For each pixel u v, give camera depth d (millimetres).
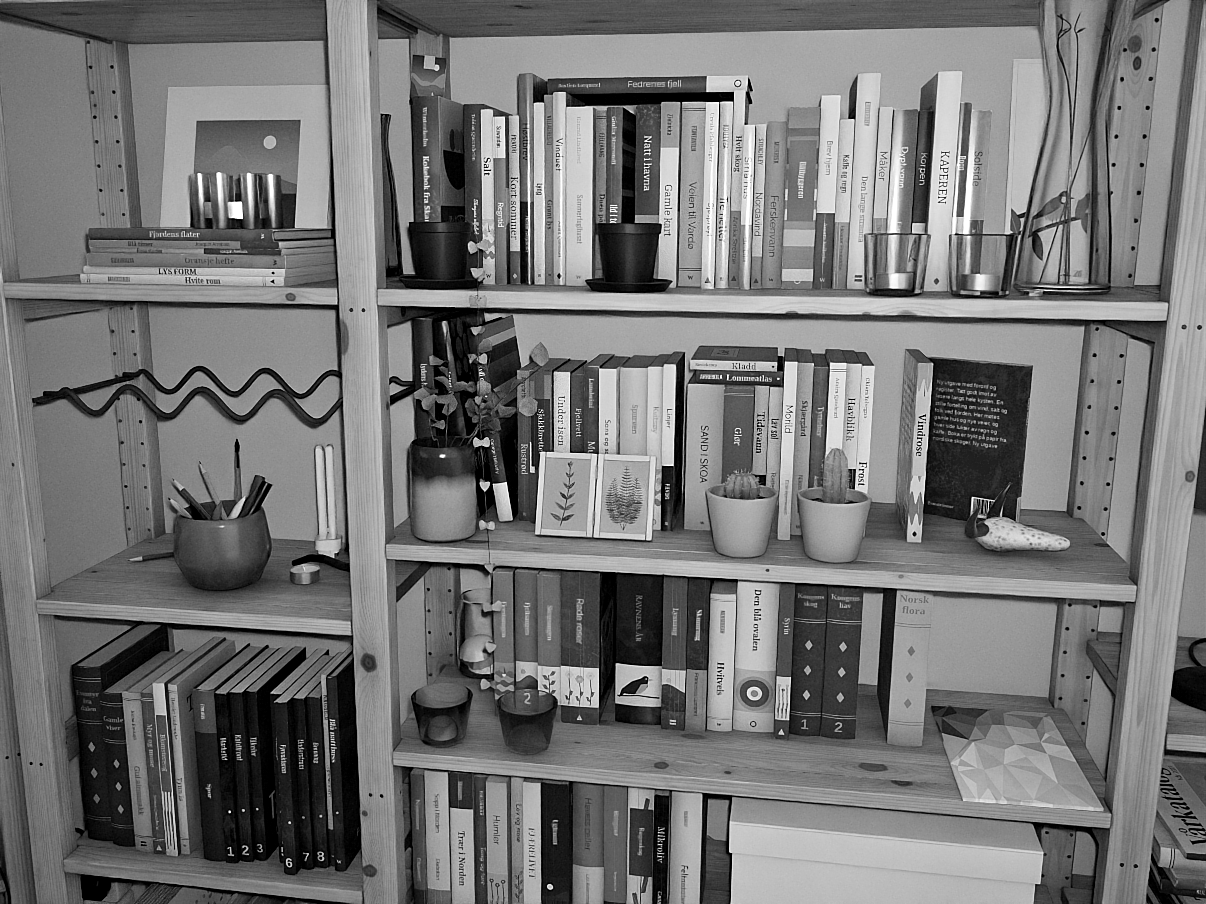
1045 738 1351
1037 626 1478
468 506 1274
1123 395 1401
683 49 1403
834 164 1215
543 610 1369
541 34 1399
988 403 1331
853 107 1260
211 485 1448
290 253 1255
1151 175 1344
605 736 1358
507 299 1182
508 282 1299
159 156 1545
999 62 1346
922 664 1314
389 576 1284
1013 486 1328
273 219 1304
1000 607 1481
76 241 1592
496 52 1442
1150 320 1082
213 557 1358
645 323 1482
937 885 1260
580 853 1385
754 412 1291
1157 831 1275
